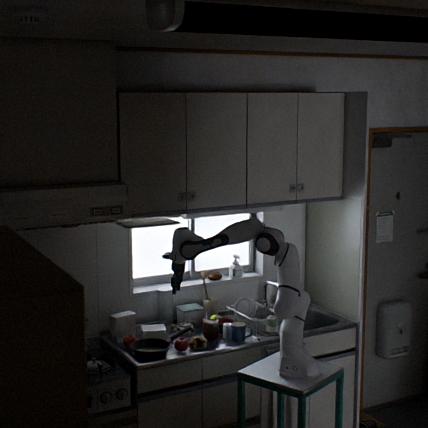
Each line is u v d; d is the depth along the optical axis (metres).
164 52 3.857
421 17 2.159
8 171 3.198
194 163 3.643
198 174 3.663
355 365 4.159
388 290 5.063
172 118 3.549
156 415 3.557
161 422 3.577
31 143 3.230
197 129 3.624
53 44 3.216
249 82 4.138
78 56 3.278
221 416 3.748
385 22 2.097
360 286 4.064
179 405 3.614
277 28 1.941
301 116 3.922
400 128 4.729
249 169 3.808
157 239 4.133
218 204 3.745
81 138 3.339
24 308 0.644
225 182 3.747
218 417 3.740
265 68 4.177
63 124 3.289
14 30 2.815
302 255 4.496
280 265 3.411
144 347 3.716
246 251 4.408
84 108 3.326
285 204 3.951
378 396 5.162
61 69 3.249
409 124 4.779
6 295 0.636
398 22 2.120
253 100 3.760
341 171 4.110
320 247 4.360
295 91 4.301
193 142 3.624
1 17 2.347
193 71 3.956
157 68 3.850
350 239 4.106
